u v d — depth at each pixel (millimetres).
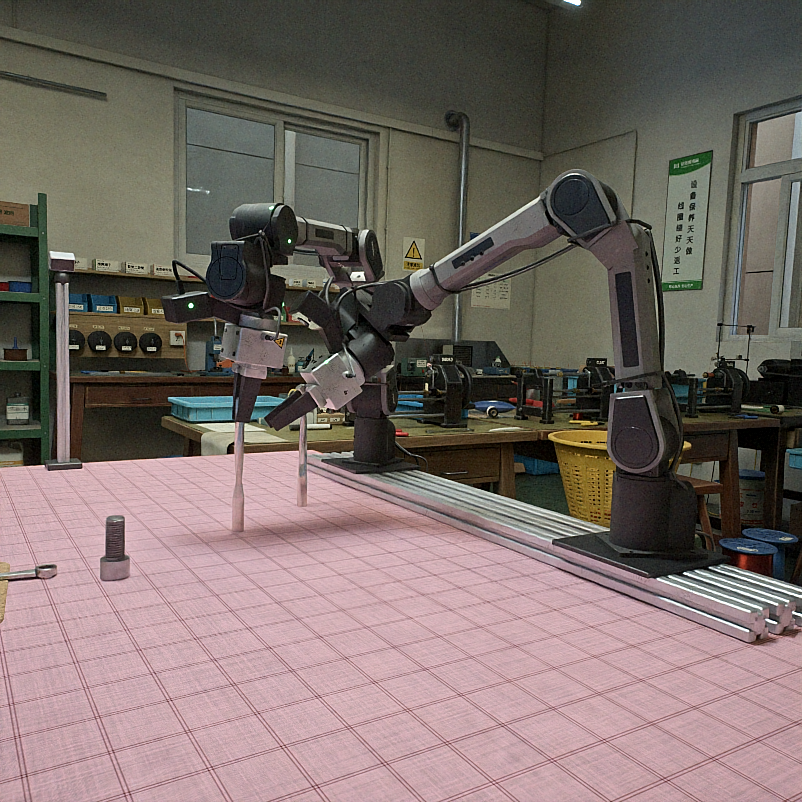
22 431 3843
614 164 5498
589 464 2101
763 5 4519
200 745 465
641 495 794
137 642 617
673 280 5062
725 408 3216
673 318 5074
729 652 638
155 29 4438
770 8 4482
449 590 769
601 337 5625
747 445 3325
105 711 504
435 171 5604
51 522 996
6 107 4062
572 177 808
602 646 639
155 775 433
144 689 536
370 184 5379
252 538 944
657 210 5176
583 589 788
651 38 5209
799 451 3070
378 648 618
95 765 442
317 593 747
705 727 510
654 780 445
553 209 822
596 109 5642
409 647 622
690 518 808
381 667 582
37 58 4122
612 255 801
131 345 4191
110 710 506
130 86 4389
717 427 2893
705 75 4851
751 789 441
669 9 5083
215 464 1486
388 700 530
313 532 983
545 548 883
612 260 803
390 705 523
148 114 4456
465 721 504
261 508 1113
